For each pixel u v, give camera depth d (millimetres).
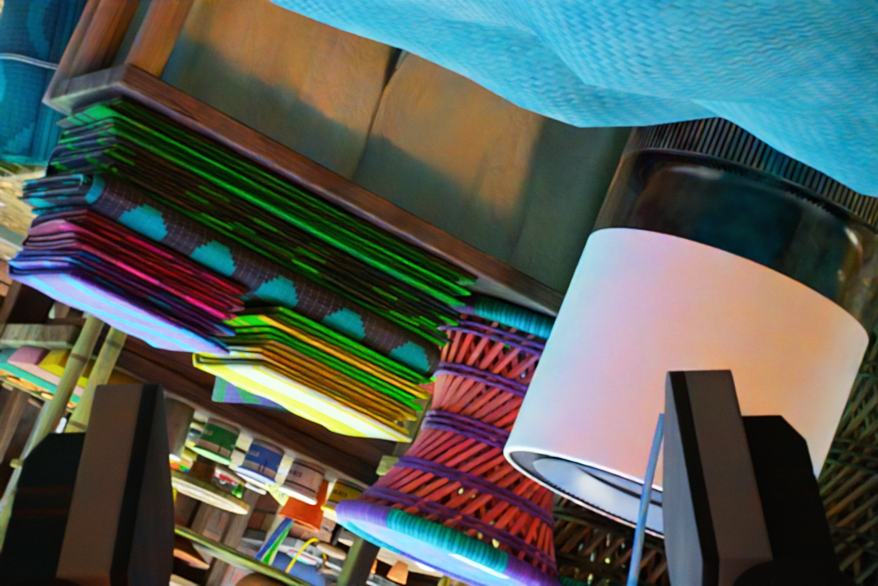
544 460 1919
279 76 2485
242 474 4618
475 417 2414
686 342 1856
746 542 231
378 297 2316
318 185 2252
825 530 240
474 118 2613
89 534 235
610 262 1915
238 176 2233
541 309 2370
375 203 2279
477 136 2609
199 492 4245
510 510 2385
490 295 2399
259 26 2464
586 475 2001
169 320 2196
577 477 2004
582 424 1863
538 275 2606
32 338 3983
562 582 2518
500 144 2616
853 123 605
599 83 562
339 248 2289
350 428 2379
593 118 763
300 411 2405
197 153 2215
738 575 230
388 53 2559
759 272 1867
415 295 2332
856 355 1929
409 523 2343
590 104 751
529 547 2382
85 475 244
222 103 2439
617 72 551
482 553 2334
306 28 2511
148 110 2208
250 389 2394
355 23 721
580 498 2052
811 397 1883
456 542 2332
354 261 2299
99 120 2235
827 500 2736
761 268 1867
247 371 2288
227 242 2223
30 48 3229
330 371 2273
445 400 2445
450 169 2593
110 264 2174
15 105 3220
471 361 2423
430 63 2571
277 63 2484
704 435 248
